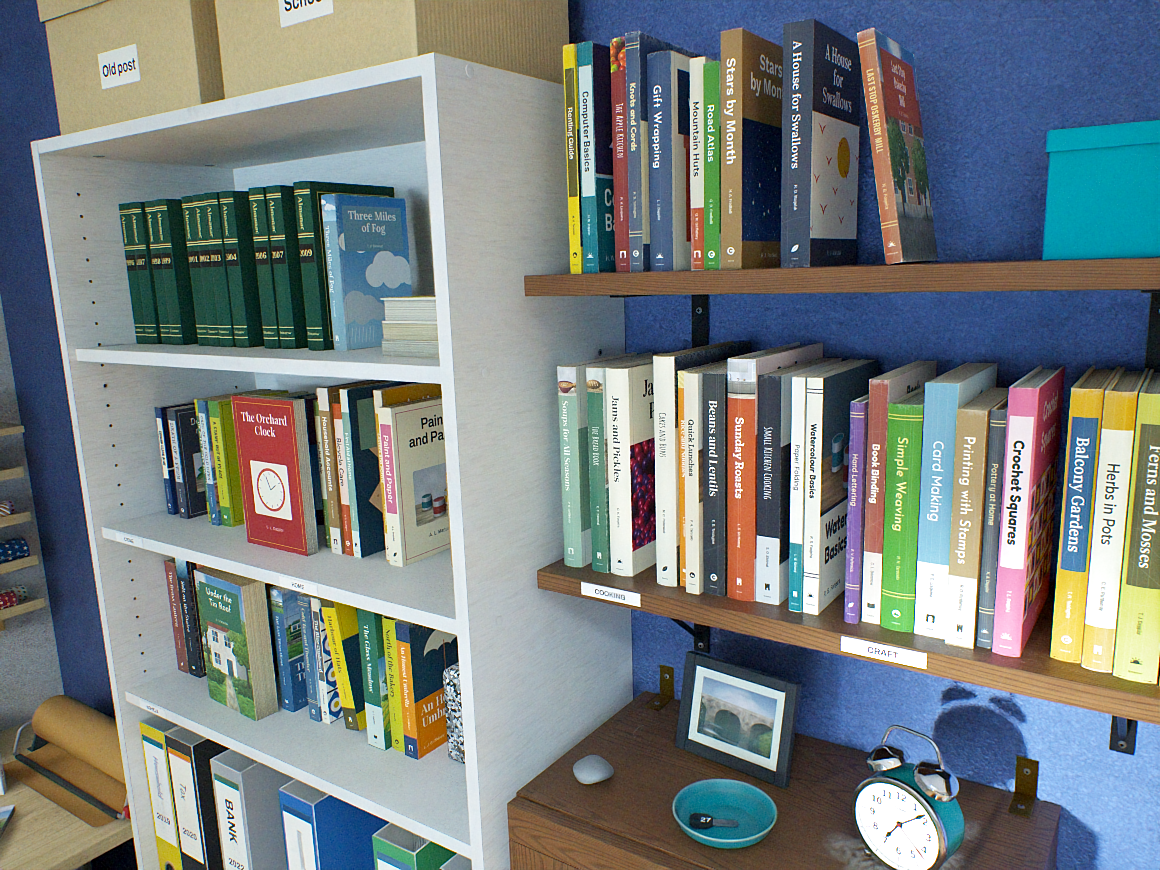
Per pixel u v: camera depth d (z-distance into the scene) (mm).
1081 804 949
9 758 2084
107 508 1407
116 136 1161
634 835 933
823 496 842
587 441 1004
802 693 1113
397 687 1222
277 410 1196
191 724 1352
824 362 942
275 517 1242
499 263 943
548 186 1001
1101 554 708
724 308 1079
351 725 1301
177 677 1499
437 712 1245
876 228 961
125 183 1386
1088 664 729
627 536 973
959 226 914
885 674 1047
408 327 1031
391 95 944
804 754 1075
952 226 918
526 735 1058
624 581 967
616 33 1094
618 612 1210
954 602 775
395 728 1239
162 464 1448
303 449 1196
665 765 1061
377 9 905
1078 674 721
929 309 945
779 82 884
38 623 2279
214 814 1437
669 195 889
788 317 1035
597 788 1019
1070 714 939
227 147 1279
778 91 884
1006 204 886
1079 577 728
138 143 1216
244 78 1046
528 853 994
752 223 861
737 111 822
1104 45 817
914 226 810
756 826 933
